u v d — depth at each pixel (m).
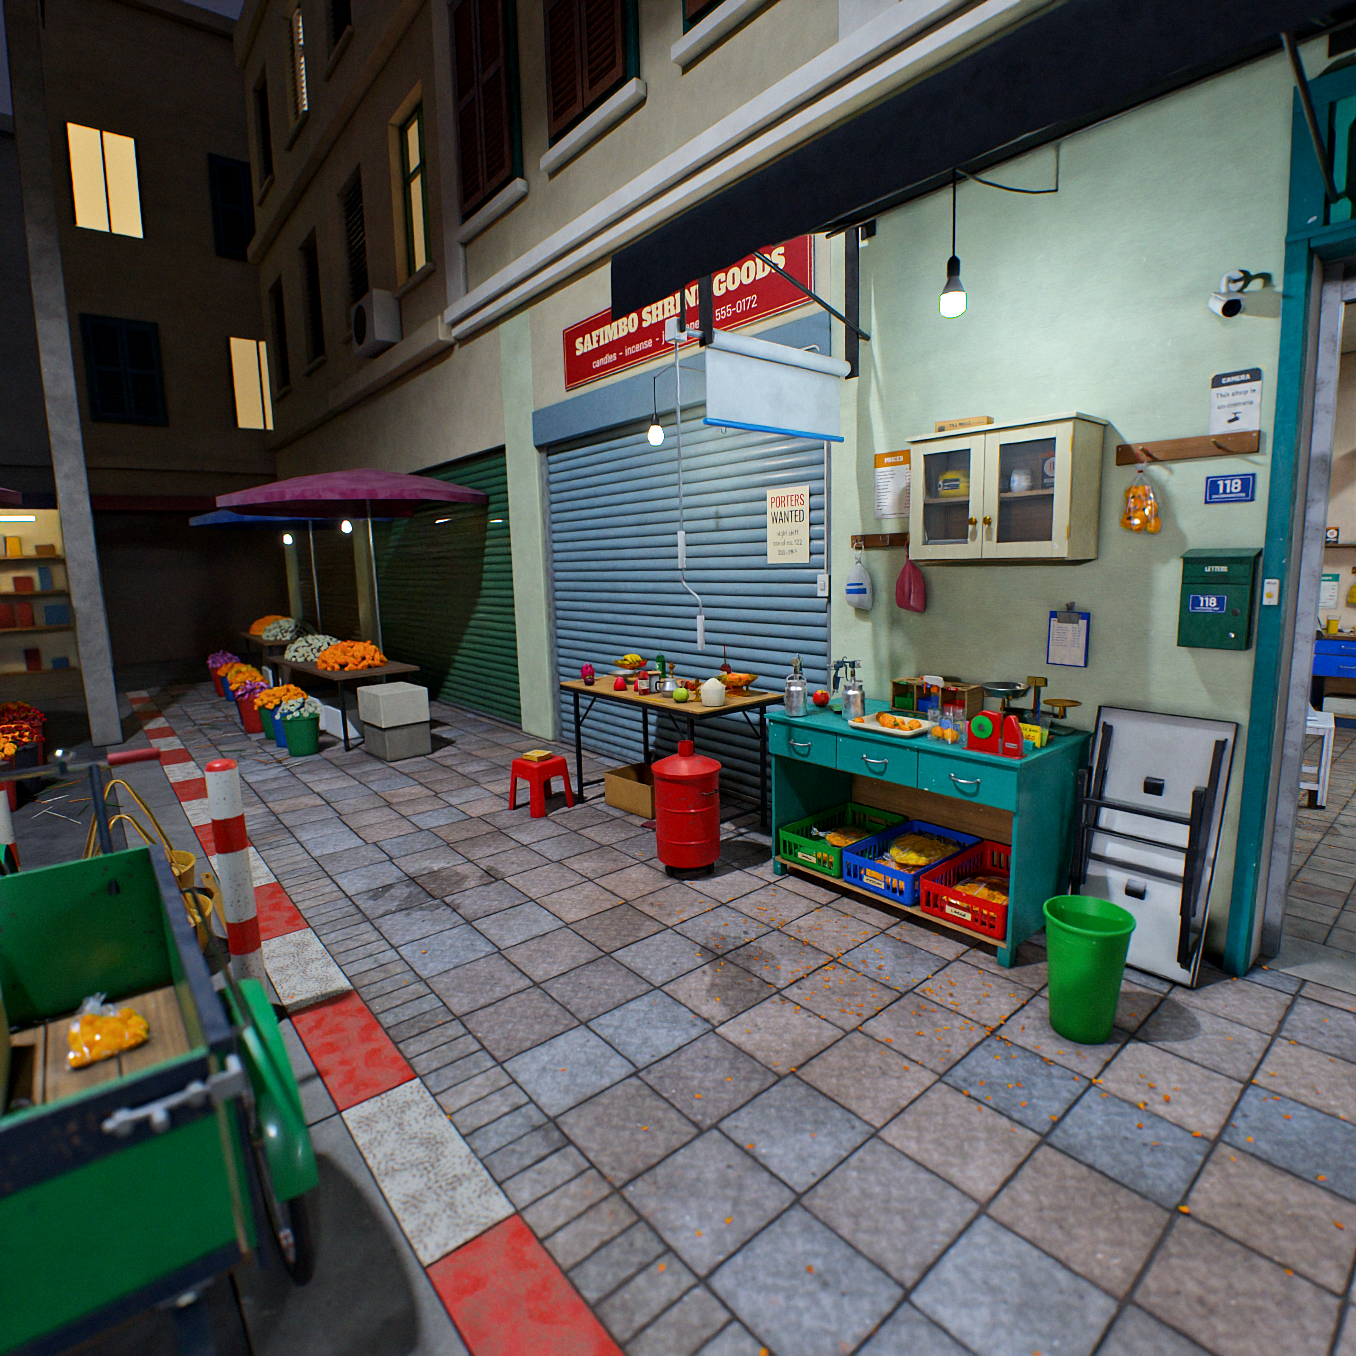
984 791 2.544
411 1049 2.222
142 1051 1.559
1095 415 2.673
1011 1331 1.342
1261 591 2.294
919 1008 2.364
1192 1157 1.724
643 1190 1.695
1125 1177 1.677
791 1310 1.402
